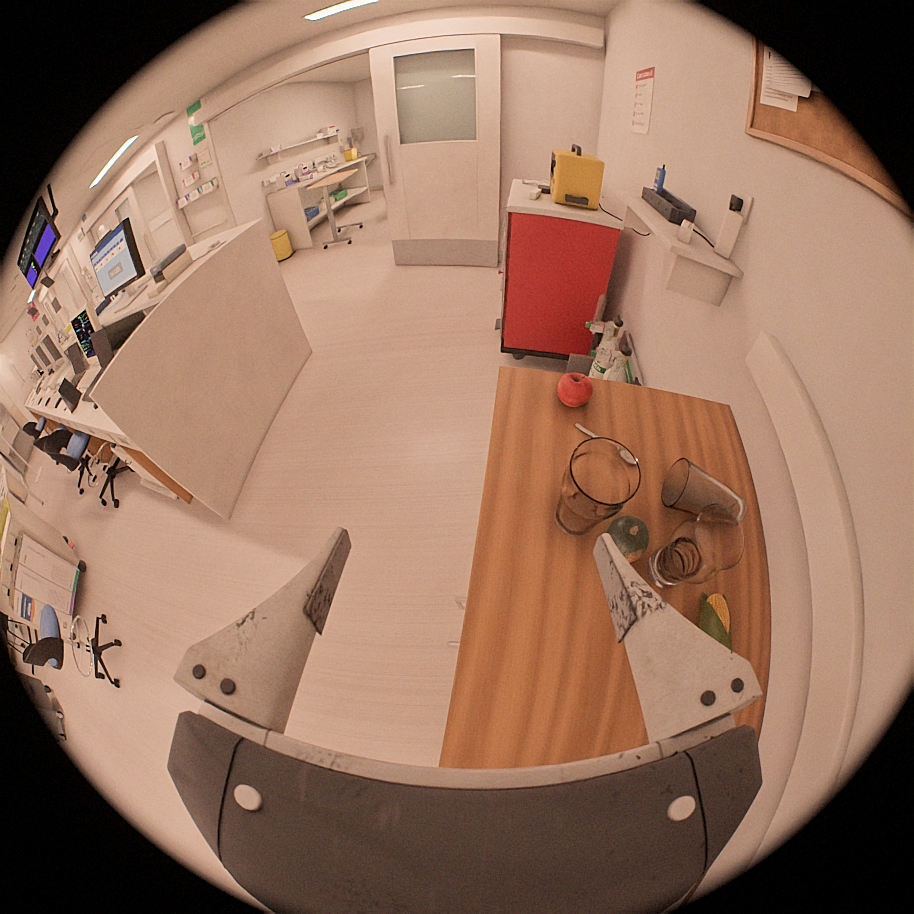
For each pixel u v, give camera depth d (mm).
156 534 1350
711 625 346
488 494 529
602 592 437
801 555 335
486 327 2164
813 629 224
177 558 1287
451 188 2047
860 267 153
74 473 1576
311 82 1991
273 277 1487
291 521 1442
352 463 1613
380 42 833
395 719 978
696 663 57
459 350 2038
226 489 1403
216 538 1372
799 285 330
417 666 1109
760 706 272
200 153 1415
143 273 862
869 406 200
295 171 2719
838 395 274
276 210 2779
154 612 1088
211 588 1224
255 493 1521
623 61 658
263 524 1428
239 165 1932
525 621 421
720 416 611
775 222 339
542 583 450
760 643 343
